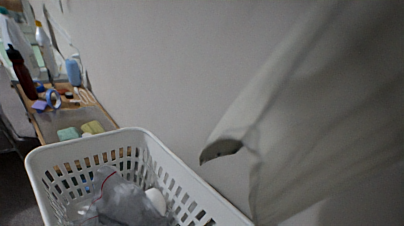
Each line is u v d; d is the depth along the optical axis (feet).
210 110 1.525
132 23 2.090
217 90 1.425
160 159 1.516
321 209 1.147
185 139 1.890
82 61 3.935
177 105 1.836
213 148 0.905
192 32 1.485
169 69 1.789
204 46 1.427
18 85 3.769
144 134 1.580
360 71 0.371
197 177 1.220
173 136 2.045
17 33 3.647
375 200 0.991
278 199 0.608
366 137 0.452
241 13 1.195
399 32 0.339
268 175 0.546
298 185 0.556
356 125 0.433
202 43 1.435
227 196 1.666
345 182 0.581
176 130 1.967
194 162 1.886
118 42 2.451
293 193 0.585
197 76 1.541
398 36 0.341
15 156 4.963
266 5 1.099
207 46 1.408
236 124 0.562
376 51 0.353
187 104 1.718
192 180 1.273
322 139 0.458
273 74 0.431
